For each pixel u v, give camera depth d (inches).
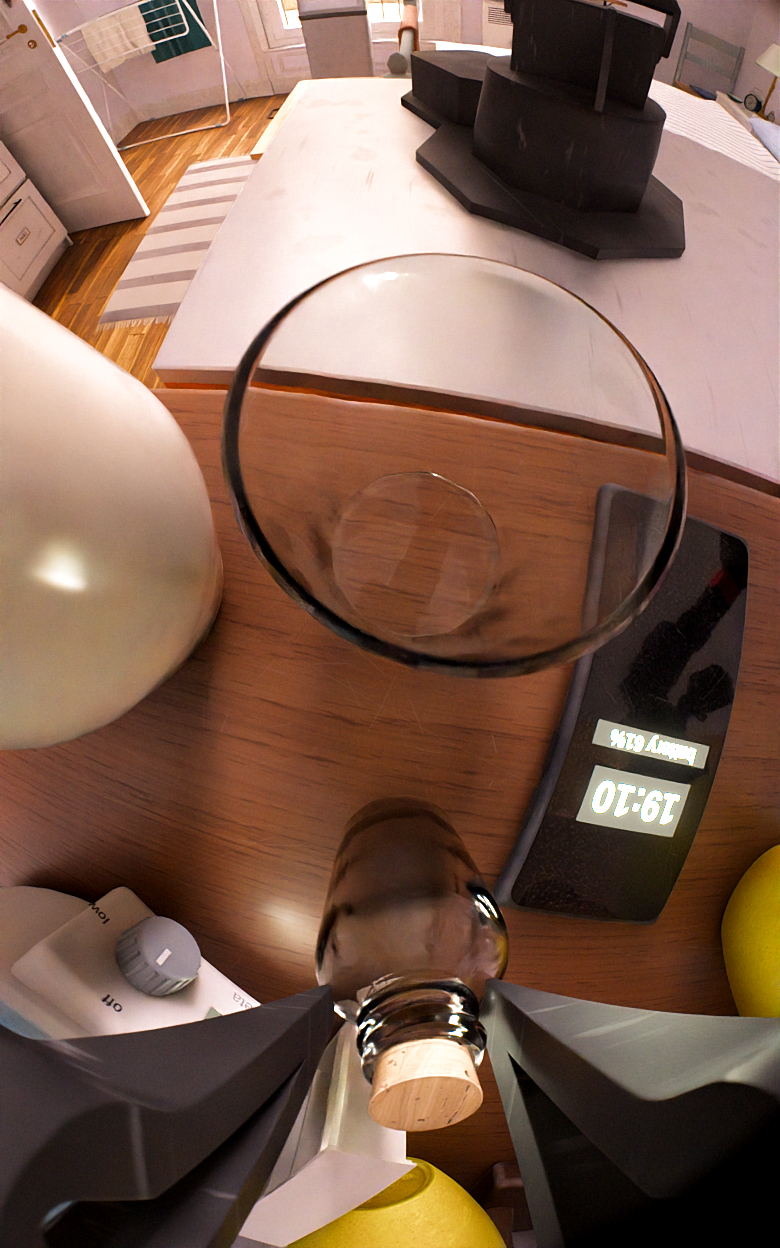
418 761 4.95
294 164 9.82
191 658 5.95
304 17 42.31
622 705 4.12
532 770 4.55
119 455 2.77
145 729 5.85
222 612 6.01
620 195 6.18
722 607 3.96
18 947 3.40
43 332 2.33
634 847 3.57
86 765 5.91
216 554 4.75
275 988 4.42
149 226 62.84
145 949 3.41
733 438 5.34
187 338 8.58
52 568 2.30
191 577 3.60
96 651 2.82
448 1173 2.23
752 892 2.47
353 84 11.24
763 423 5.16
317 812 5.06
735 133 17.50
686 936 3.03
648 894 3.29
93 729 3.55
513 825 4.42
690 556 4.26
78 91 37.20
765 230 5.74
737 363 5.54
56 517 2.27
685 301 6.14
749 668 3.89
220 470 6.57
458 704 5.01
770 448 5.03
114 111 75.41
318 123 10.46
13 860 5.77
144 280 57.78
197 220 59.67
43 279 65.66
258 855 5.06
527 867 3.92
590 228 6.75
